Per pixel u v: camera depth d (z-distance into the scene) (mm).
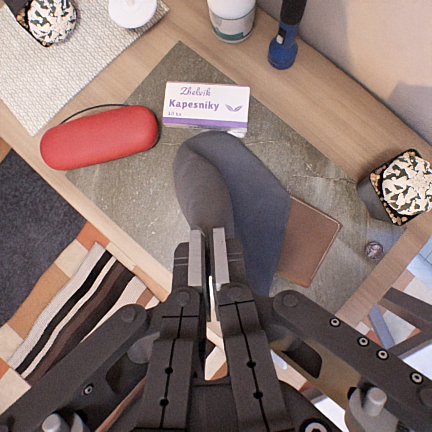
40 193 1222
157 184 432
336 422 475
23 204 1226
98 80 444
